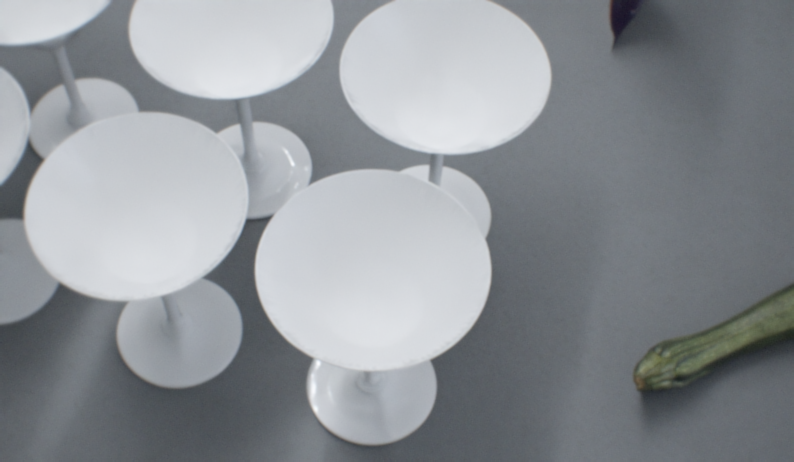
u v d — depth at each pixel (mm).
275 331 733
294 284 593
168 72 653
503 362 728
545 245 772
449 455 696
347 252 618
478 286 576
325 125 815
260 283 568
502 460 695
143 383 712
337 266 618
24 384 708
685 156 813
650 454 700
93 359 719
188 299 737
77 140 608
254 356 724
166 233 637
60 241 594
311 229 603
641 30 870
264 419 703
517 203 788
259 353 725
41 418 697
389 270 624
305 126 814
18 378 710
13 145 622
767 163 812
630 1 815
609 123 824
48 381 710
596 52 857
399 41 670
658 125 825
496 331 739
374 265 624
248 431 699
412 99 683
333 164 798
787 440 707
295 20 682
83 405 703
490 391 718
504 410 712
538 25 868
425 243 610
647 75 848
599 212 786
